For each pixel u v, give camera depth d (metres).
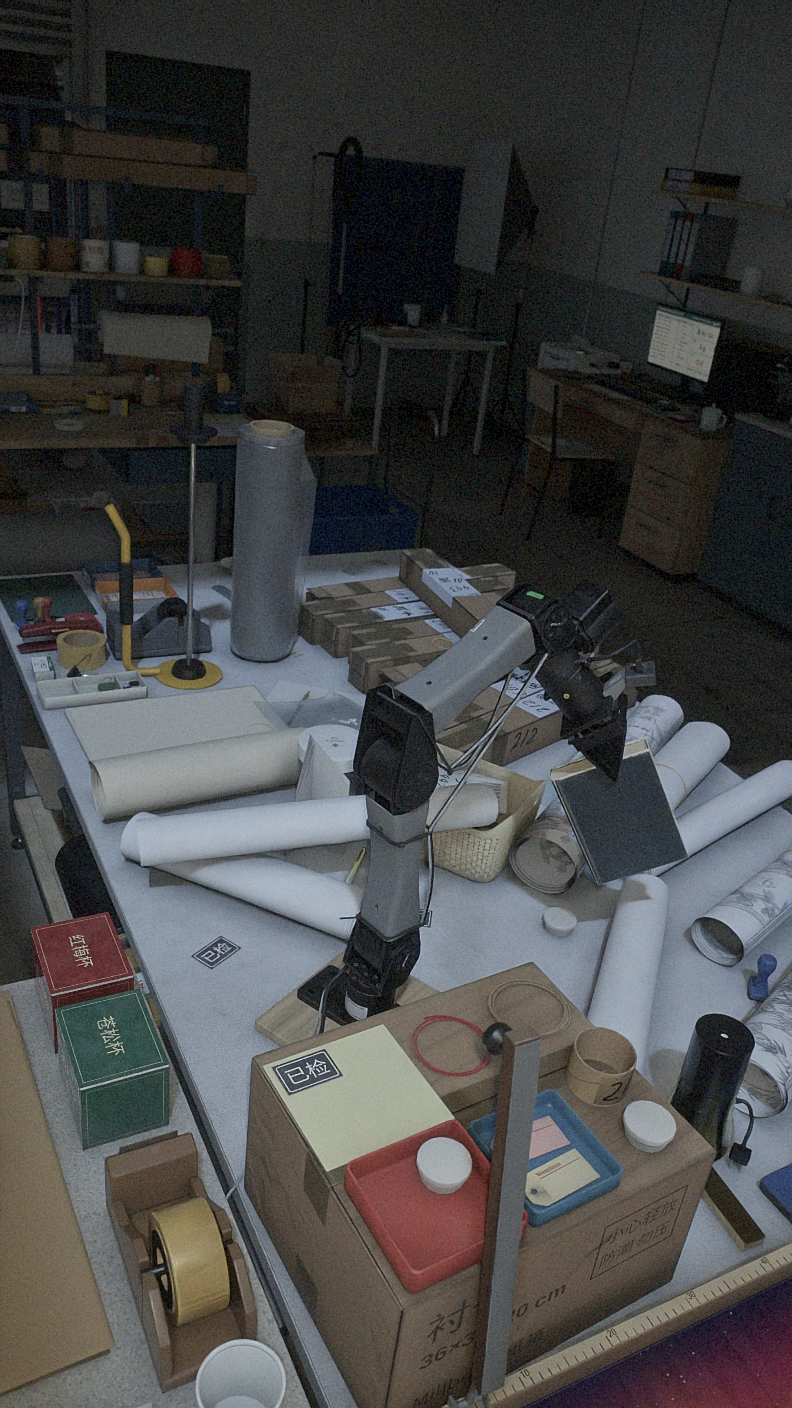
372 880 1.326
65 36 5.806
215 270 3.952
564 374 5.953
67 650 2.207
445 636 2.393
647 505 5.378
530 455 6.248
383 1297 0.903
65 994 1.265
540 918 1.666
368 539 4.370
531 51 6.878
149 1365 0.991
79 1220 1.112
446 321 7.315
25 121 3.587
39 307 8.719
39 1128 1.195
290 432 2.152
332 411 4.805
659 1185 1.019
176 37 6.107
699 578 5.266
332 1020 1.408
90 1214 1.119
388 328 6.485
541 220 7.004
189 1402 0.966
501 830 1.666
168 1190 1.112
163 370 4.346
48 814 2.799
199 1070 1.329
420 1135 0.995
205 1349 0.990
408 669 2.225
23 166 3.567
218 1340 0.998
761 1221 1.223
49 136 3.476
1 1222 1.090
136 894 1.613
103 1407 0.955
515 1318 0.988
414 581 2.588
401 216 6.841
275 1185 1.093
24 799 2.848
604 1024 1.379
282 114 6.542
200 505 4.343
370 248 6.863
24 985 1.397
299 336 7.226
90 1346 0.991
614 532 6.009
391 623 2.444
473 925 1.634
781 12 5.157
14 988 1.390
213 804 1.846
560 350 6.338
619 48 6.166
